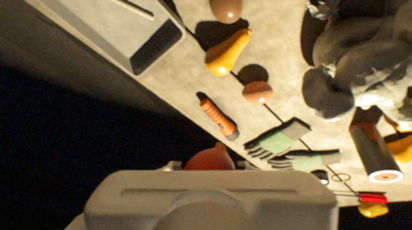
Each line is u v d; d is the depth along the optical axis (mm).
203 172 199
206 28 445
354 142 572
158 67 546
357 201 957
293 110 587
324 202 133
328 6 353
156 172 201
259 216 133
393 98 285
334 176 822
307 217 132
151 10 429
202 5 410
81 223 150
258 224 134
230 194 143
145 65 529
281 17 403
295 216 132
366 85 282
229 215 108
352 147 670
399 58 265
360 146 546
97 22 469
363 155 531
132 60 534
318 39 405
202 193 141
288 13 396
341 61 312
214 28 442
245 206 142
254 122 651
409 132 581
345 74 301
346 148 678
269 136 664
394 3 359
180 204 144
